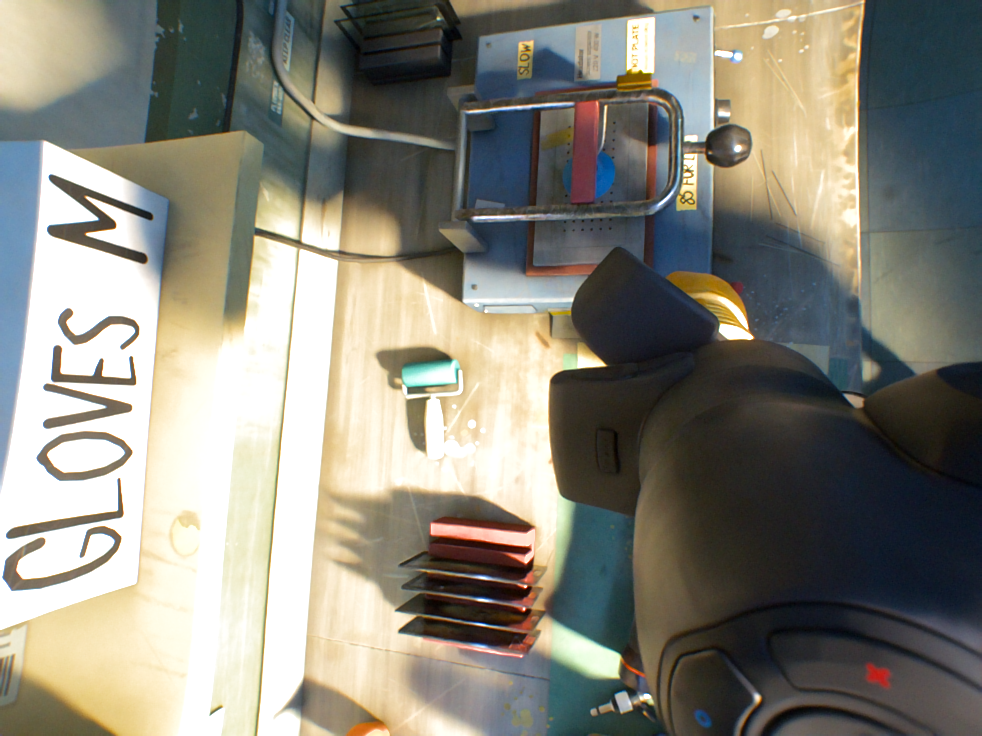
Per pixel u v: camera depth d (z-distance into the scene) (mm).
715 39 696
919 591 102
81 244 281
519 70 685
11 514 253
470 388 733
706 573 124
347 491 765
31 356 259
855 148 638
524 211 588
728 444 159
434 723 697
